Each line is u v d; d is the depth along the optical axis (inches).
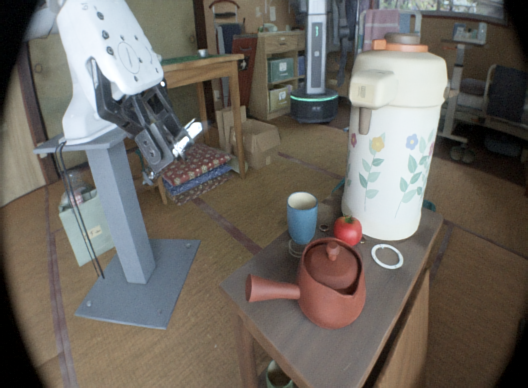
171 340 34.17
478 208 55.05
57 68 72.00
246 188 68.08
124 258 39.94
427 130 16.63
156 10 89.22
